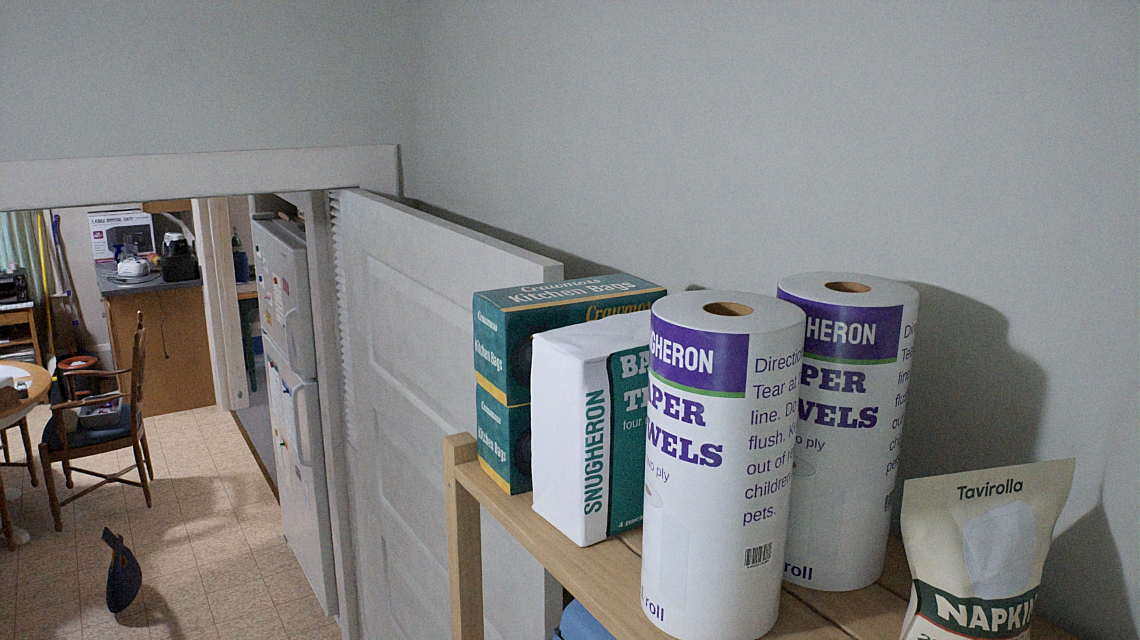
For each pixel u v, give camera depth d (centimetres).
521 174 149.5
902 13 79.0
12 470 476.7
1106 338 67.1
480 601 108.1
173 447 510.7
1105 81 64.3
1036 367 72.6
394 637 202.7
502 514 90.2
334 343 292.4
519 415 91.3
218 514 434.8
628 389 81.3
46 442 405.8
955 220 77.4
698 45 104.4
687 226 111.4
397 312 166.0
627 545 84.9
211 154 167.1
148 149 162.3
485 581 147.9
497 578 143.1
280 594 369.3
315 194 276.1
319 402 312.1
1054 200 69.2
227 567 388.5
